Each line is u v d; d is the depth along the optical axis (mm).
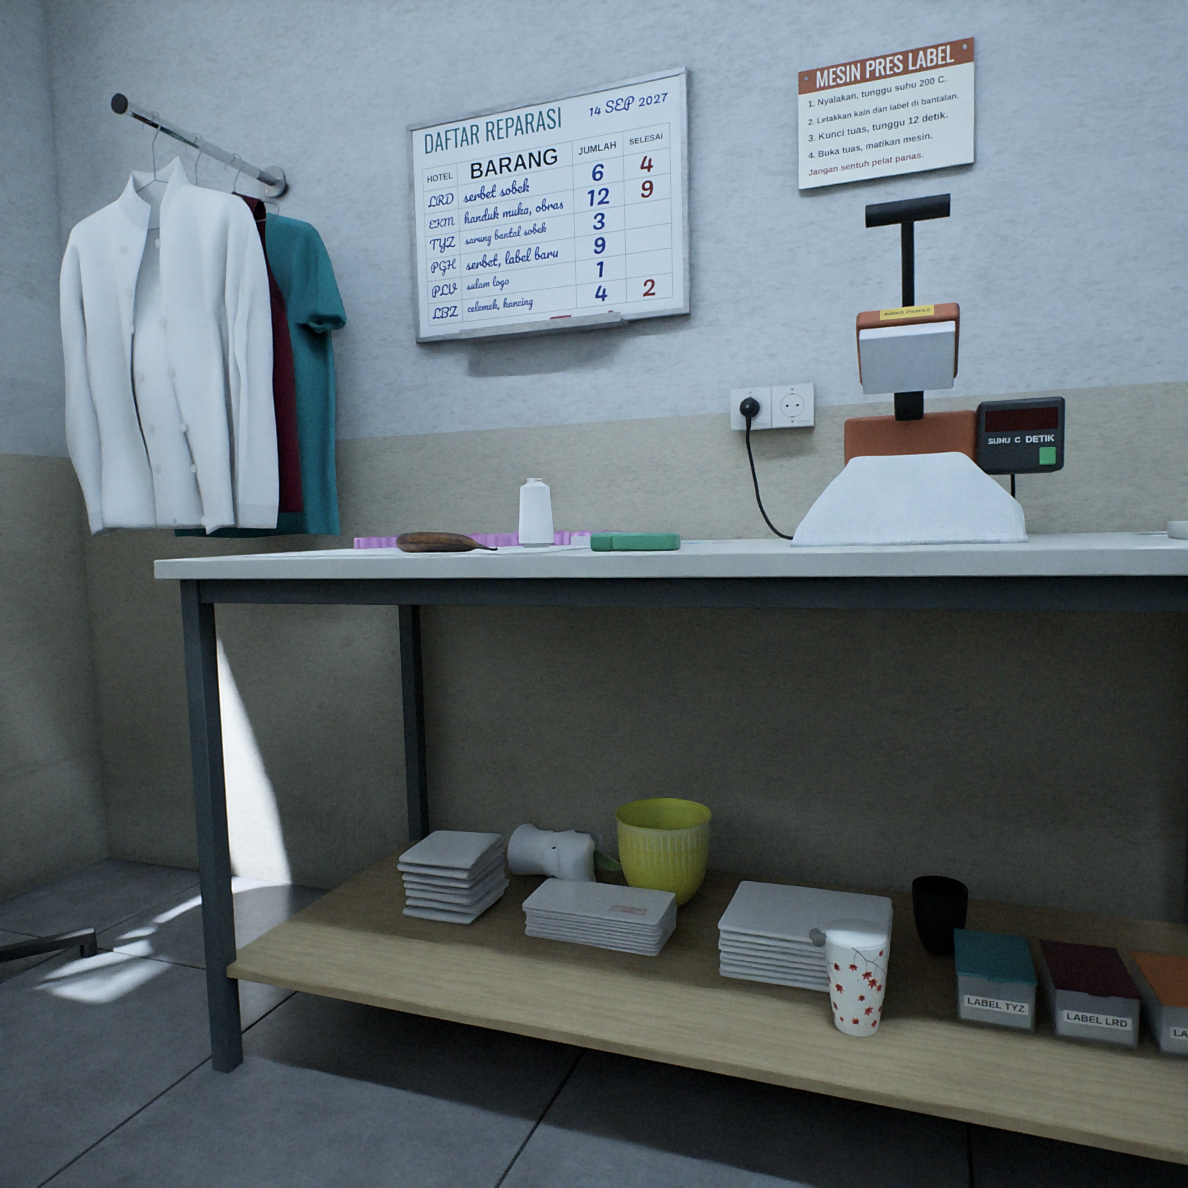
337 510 1941
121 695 2395
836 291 1663
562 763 1950
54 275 2308
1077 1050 1170
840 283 1659
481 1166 1238
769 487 1739
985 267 1572
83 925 2040
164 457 1753
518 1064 1470
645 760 1881
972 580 1003
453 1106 1368
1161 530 1513
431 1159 1254
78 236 1785
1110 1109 1053
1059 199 1523
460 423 1964
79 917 2084
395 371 2010
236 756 2274
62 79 2275
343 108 1996
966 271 1583
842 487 1238
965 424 1378
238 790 2282
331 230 2035
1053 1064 1142
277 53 2043
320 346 1939
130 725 2394
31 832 2257
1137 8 1459
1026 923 1535
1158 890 1564
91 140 2259
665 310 1754
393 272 1989
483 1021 1291
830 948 1213
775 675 1768
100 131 2247
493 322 1890
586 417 1859
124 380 1825
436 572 1206
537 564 1152
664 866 1577
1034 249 1542
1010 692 1619
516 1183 1204
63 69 2271
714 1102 1361
